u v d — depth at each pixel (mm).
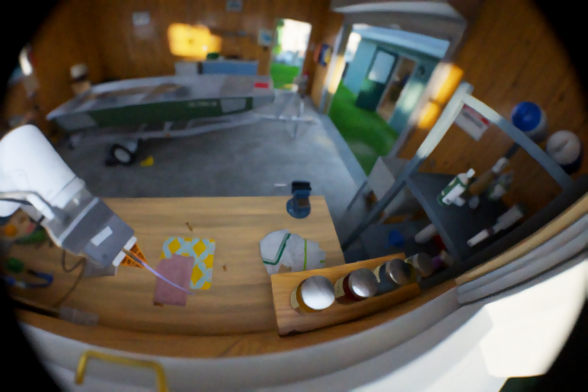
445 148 1349
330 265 829
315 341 192
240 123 2571
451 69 1133
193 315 564
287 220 960
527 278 110
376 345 158
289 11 3271
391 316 225
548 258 91
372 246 964
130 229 231
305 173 2609
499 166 516
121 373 86
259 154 2711
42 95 1434
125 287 542
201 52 3633
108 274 539
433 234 944
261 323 605
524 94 613
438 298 204
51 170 119
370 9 1717
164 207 849
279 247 806
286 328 333
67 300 393
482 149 1004
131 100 2282
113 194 1702
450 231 497
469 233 509
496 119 309
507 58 648
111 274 545
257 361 134
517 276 123
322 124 3839
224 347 219
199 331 530
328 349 152
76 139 1648
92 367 76
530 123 330
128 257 235
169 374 104
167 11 2597
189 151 2480
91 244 170
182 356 135
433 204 574
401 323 177
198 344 251
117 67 3110
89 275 499
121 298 507
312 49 4125
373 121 4730
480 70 882
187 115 2027
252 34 3499
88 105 1621
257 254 801
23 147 82
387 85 4746
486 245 484
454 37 950
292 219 970
